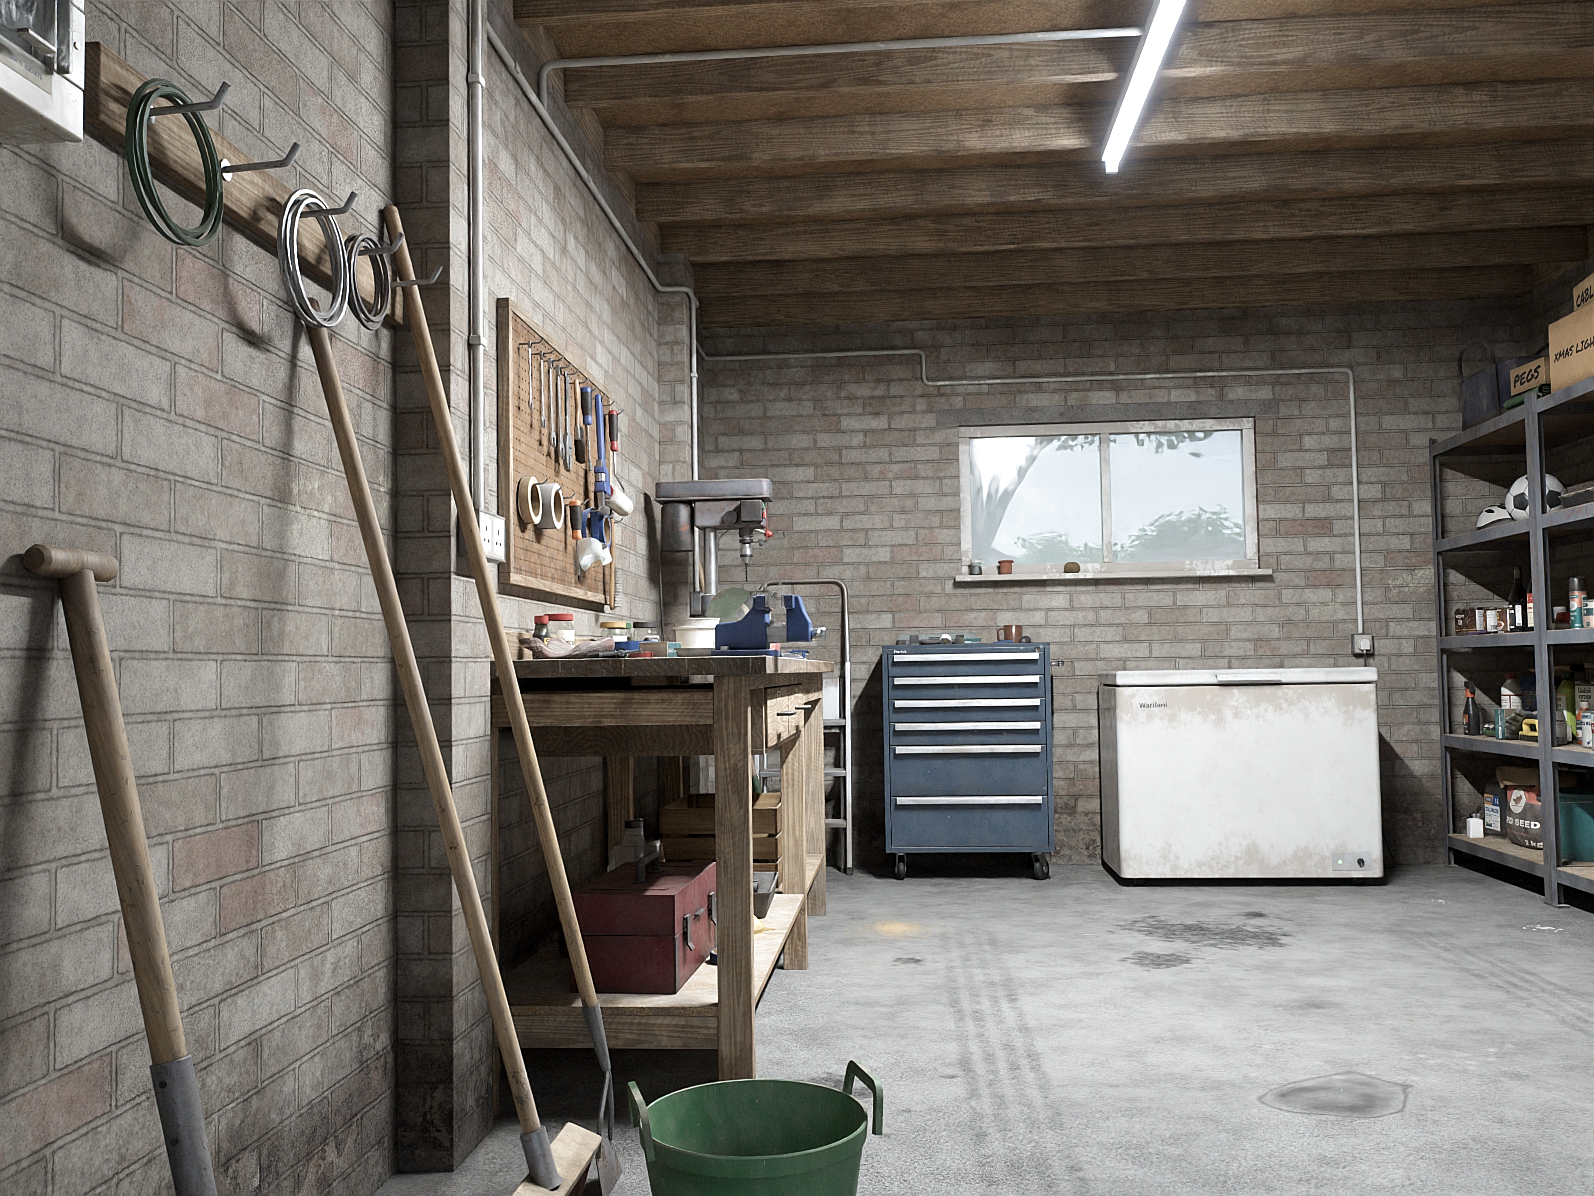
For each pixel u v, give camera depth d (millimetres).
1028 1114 2560
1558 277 5420
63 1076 1421
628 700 2604
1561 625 4783
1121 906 4763
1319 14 3454
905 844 5366
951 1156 2346
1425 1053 2917
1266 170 4378
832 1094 2013
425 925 2335
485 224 2590
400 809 2349
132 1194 1541
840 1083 2771
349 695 2163
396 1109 2323
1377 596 5725
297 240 1957
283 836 1927
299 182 2020
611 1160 2256
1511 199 4761
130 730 1556
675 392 4911
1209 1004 3368
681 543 4553
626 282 4388
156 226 1526
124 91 1528
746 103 3938
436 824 2342
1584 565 5257
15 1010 1348
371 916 2233
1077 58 3509
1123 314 5872
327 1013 2059
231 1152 1764
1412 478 5734
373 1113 2225
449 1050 2322
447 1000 2326
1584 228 5187
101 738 1398
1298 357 5799
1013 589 5860
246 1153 1803
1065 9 3406
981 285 5420
